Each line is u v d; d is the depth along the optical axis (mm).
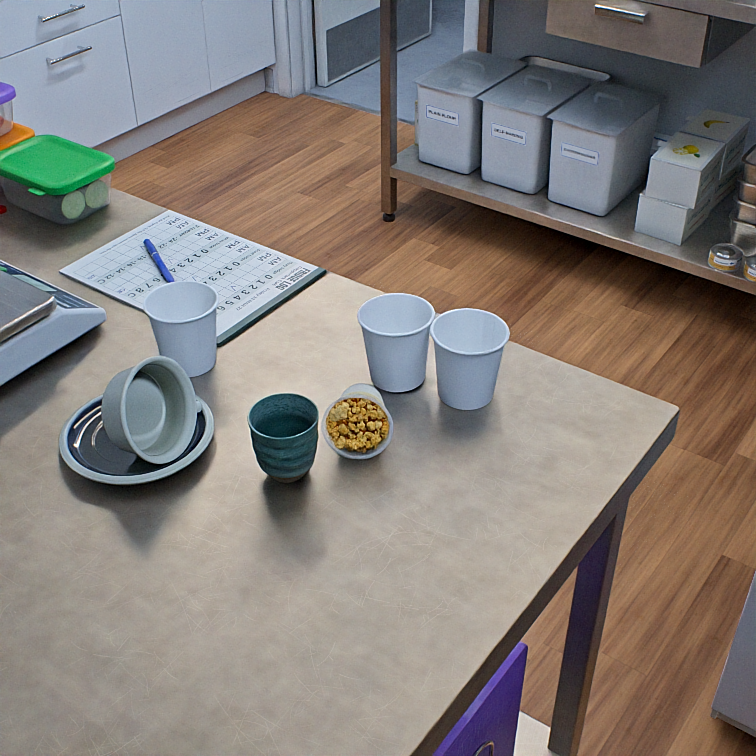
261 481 1069
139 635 912
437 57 4531
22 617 928
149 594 949
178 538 1006
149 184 3574
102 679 874
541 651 1993
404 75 4362
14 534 1010
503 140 3015
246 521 1024
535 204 3018
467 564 977
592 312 2925
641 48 2515
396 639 907
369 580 962
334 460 1095
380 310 1195
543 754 1537
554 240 3249
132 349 1256
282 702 856
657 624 2043
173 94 3728
